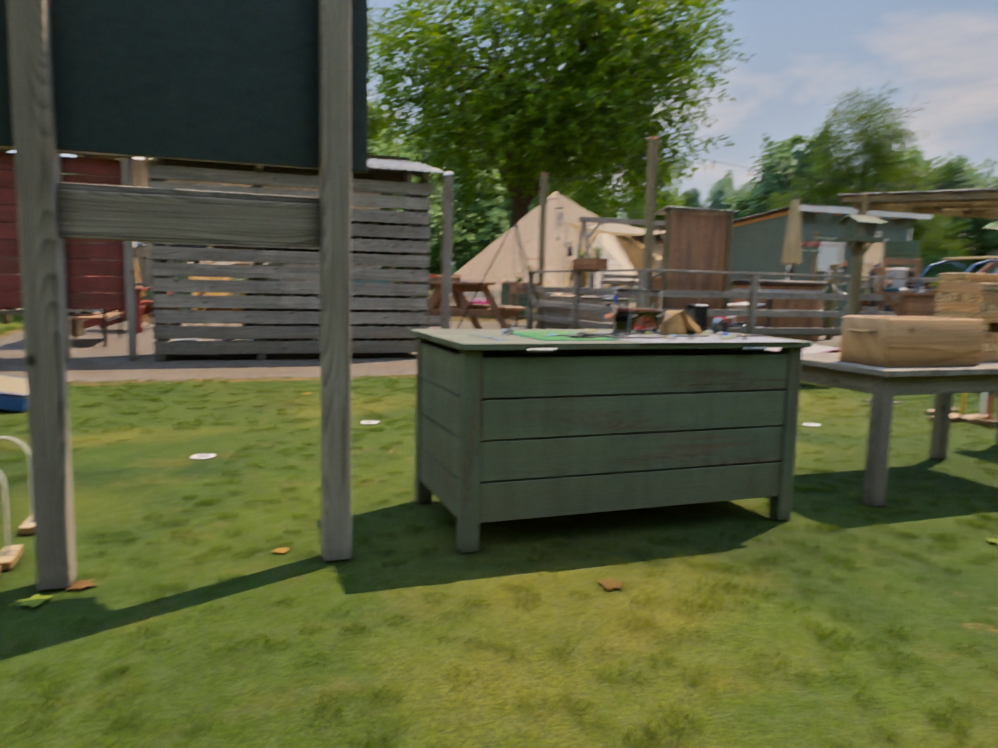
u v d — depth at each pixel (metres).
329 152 1.874
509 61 21.698
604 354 2.742
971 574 2.029
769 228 19.146
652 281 9.808
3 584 1.817
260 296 6.761
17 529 2.207
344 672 1.447
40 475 1.744
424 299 7.274
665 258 9.512
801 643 1.610
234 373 5.863
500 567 1.999
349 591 1.823
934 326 2.680
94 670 1.433
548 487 2.154
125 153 1.785
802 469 3.147
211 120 1.838
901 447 3.669
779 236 18.813
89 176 6.350
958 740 1.274
